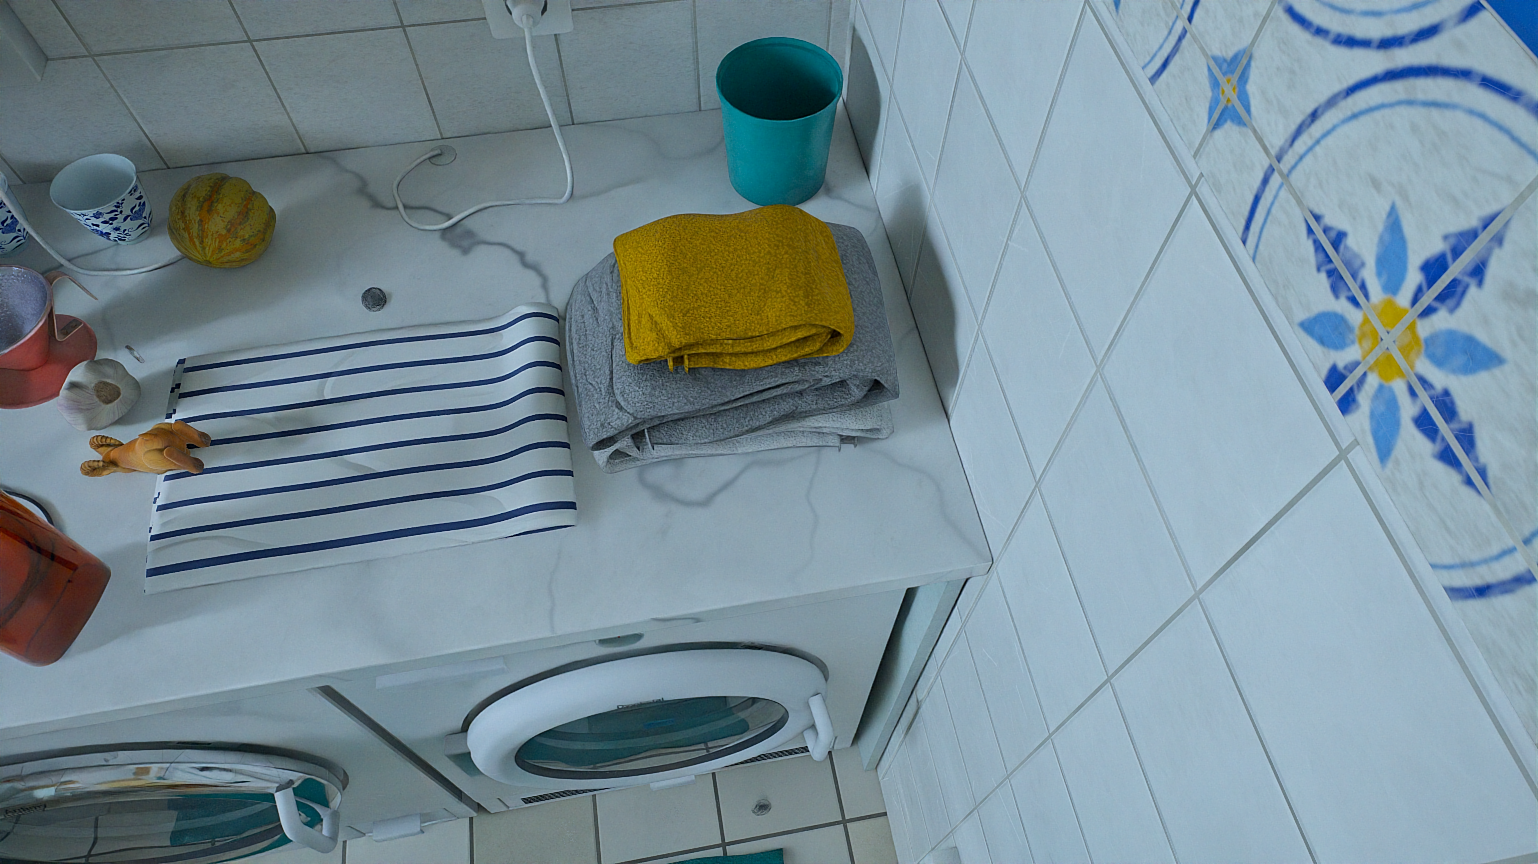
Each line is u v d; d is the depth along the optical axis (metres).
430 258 1.022
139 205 0.991
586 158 1.102
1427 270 0.337
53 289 0.993
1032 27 0.618
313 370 0.936
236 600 0.821
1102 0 0.528
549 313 0.964
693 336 0.773
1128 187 0.528
